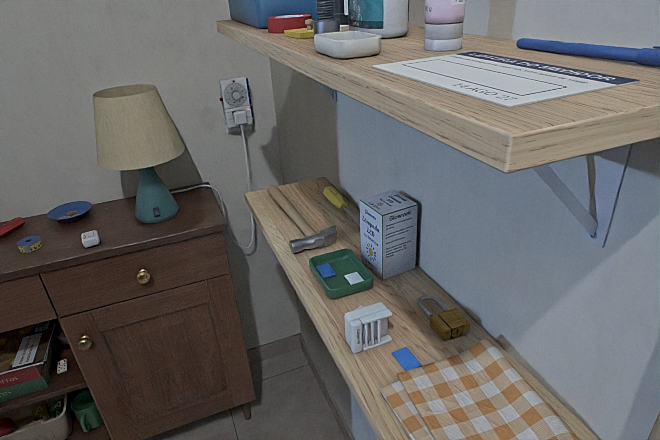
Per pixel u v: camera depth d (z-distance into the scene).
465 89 0.272
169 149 1.099
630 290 0.389
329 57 0.410
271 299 1.715
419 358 0.565
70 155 1.243
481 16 0.481
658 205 0.350
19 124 1.167
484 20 0.478
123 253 1.098
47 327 1.323
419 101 0.263
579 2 0.373
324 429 1.528
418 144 0.659
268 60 1.334
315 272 0.713
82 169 1.270
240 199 1.491
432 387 0.509
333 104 0.936
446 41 0.401
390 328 0.615
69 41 1.132
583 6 0.370
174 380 1.333
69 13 1.108
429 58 0.371
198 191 1.347
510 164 0.208
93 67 1.175
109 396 1.270
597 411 0.455
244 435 1.524
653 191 0.351
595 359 0.442
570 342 0.468
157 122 1.070
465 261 0.614
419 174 0.676
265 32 0.628
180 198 1.311
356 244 0.809
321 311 0.653
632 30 0.338
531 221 0.481
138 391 1.304
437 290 0.681
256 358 1.801
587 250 0.422
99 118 1.039
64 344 1.397
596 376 0.446
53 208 1.285
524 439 0.447
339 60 0.393
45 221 1.227
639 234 0.370
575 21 0.380
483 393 0.503
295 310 1.782
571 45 0.350
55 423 1.326
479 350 0.544
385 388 0.515
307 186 1.043
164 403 1.356
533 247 0.487
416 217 0.690
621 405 0.426
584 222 0.392
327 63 0.385
